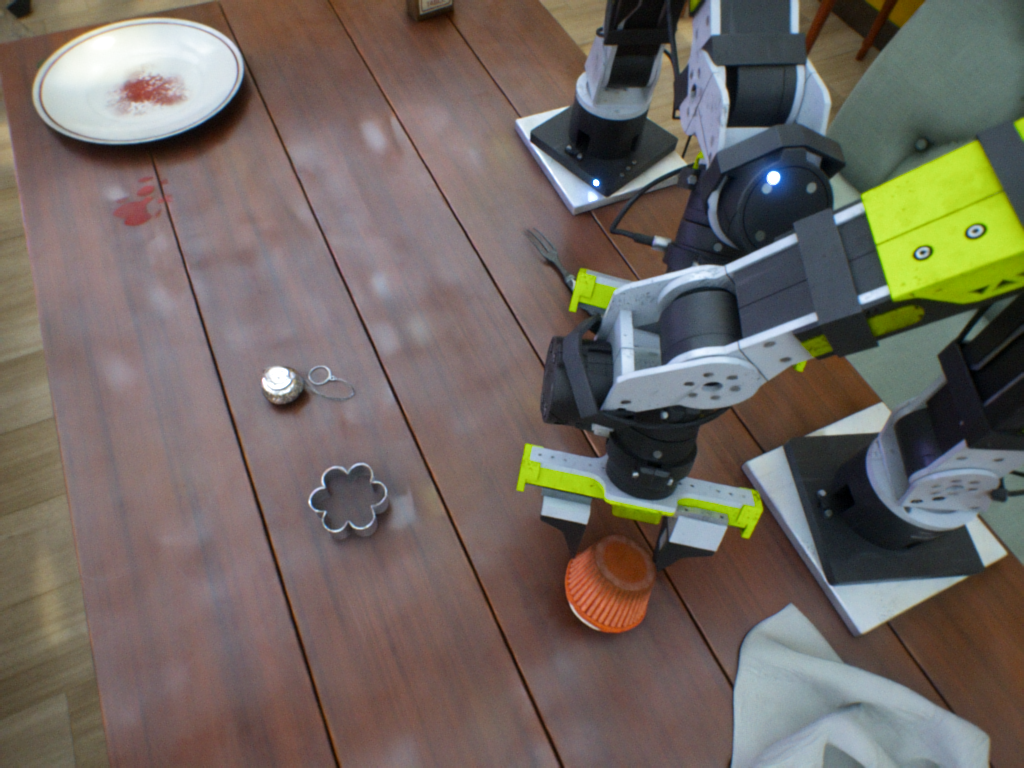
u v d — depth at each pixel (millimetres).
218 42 923
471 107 909
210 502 605
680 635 566
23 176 802
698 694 542
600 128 785
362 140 864
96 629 545
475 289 747
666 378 372
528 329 722
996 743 535
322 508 607
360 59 951
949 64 1152
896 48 1217
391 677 538
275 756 505
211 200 797
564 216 812
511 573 585
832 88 2201
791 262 352
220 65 905
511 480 631
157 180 810
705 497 489
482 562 589
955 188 300
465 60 962
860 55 2268
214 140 850
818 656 561
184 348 688
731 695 543
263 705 523
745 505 486
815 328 325
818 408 688
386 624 558
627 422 405
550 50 985
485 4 1038
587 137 843
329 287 738
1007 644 575
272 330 705
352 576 577
